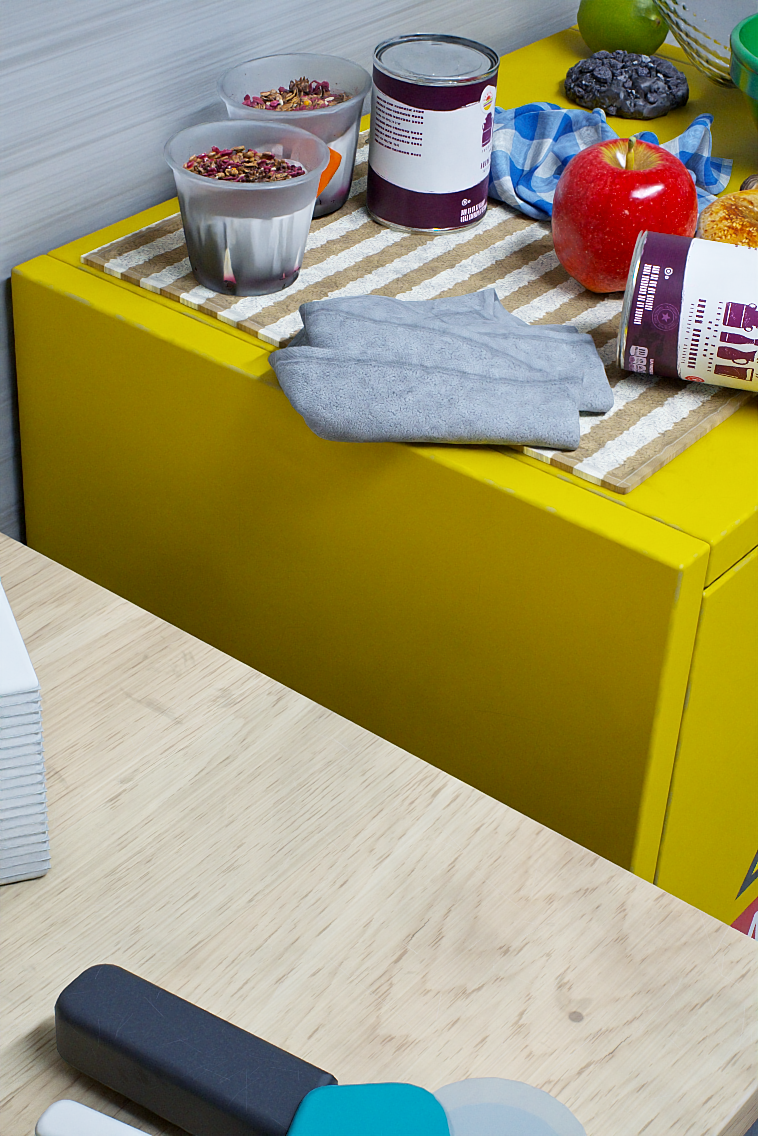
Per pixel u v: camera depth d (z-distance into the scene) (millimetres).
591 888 901
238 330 1107
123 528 1194
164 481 1150
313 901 886
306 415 1009
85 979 790
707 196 1271
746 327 1020
